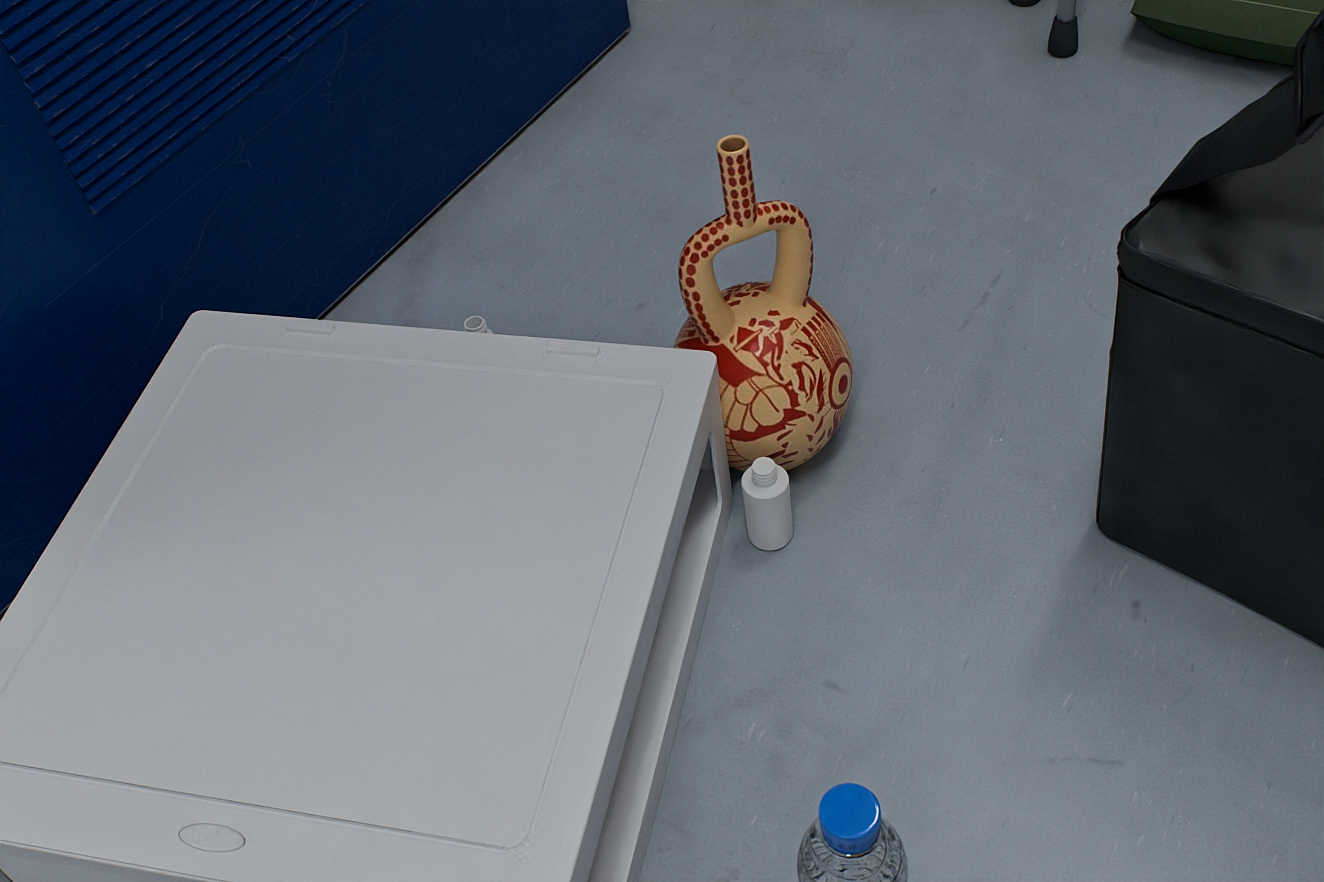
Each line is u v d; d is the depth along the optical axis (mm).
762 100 1570
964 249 1374
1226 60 1522
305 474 1052
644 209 1470
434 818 854
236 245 1278
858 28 1640
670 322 1355
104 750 913
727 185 1050
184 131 1187
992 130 1489
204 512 1038
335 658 939
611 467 1021
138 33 1112
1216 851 956
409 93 1399
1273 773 988
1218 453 962
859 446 1226
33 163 1077
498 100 1519
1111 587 1103
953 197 1426
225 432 1090
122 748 912
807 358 1129
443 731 893
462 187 1530
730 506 1192
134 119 1140
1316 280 831
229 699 928
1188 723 1020
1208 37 1481
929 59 1585
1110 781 998
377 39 1336
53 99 1075
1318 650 1046
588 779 857
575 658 918
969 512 1166
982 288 1336
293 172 1306
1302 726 1008
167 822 871
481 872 826
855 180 1462
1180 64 1526
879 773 1022
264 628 962
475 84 1478
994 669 1067
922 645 1088
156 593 993
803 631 1109
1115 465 1050
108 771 902
